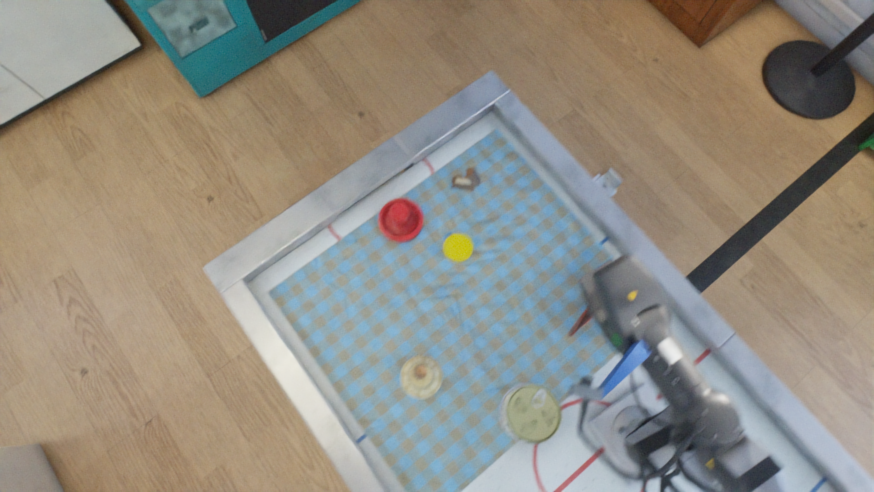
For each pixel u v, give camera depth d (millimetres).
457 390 981
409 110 2033
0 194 1897
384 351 1000
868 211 1941
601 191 1072
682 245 1886
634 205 1930
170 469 1630
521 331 1016
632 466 930
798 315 1816
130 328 1760
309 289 1034
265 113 2018
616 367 674
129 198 1902
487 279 1047
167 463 1635
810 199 1951
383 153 1089
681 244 1887
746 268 1865
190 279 1815
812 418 944
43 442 1647
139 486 1614
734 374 990
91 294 1792
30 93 1872
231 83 2056
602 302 693
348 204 1059
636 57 2129
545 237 1076
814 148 2017
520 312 1028
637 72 2107
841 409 1723
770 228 1911
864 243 1902
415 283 1041
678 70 2114
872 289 1850
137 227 1868
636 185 1955
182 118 2005
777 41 2167
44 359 1724
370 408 968
